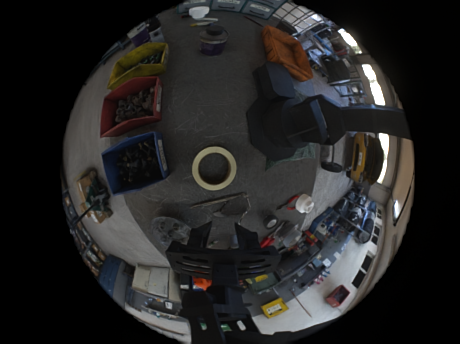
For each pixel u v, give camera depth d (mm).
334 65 691
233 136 244
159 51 80
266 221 313
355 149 1555
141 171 177
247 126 247
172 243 95
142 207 213
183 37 86
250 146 264
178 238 264
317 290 712
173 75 147
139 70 71
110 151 105
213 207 282
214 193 271
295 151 302
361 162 1397
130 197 192
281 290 1124
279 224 405
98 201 375
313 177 393
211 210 283
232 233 335
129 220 872
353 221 1640
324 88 1249
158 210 233
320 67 875
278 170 314
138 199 203
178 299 752
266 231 391
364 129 63
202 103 199
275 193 337
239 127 242
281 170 317
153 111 137
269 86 187
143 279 707
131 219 884
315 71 1066
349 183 3319
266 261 95
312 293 705
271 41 122
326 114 112
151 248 1100
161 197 228
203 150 209
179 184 236
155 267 1185
